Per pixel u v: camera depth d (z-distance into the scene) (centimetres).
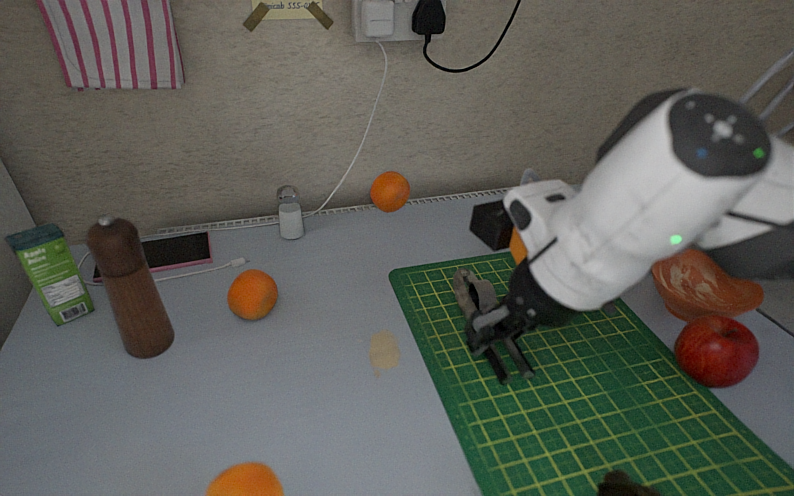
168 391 54.5
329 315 64.8
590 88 99.1
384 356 59.3
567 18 89.3
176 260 71.6
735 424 53.4
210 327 62.4
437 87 89.9
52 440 49.6
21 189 80.5
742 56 105.0
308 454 49.0
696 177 31.2
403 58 85.2
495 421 52.5
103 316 63.3
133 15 64.4
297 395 54.6
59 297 60.0
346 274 71.7
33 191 81.1
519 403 54.4
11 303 72.1
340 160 92.9
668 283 69.8
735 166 31.0
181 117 80.7
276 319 63.9
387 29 75.4
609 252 37.8
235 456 48.6
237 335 61.5
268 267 72.4
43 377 55.5
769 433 53.2
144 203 87.3
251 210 93.8
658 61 99.9
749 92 45.4
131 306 53.5
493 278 71.7
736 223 38.5
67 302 60.9
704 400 55.6
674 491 47.1
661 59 99.8
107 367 56.8
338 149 91.5
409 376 57.2
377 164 95.5
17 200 78.1
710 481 48.1
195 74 77.6
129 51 66.0
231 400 53.8
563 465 48.7
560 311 45.6
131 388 54.6
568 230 40.2
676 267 70.4
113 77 66.6
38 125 75.9
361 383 56.2
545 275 43.1
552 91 97.1
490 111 95.8
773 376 59.3
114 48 65.5
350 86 85.4
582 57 94.6
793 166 37.5
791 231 36.9
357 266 73.3
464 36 86.0
